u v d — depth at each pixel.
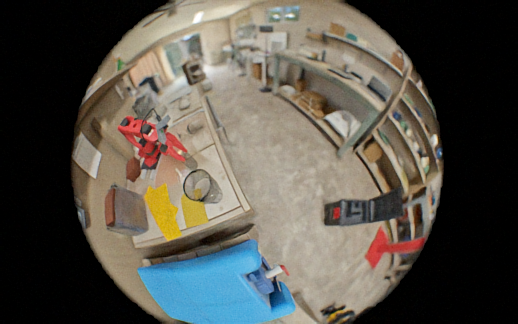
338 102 1.448
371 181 1.113
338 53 0.825
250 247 0.195
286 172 1.237
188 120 0.528
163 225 0.282
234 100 1.924
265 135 1.484
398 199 0.383
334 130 1.340
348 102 1.266
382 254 0.525
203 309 0.077
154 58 1.835
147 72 2.136
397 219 0.640
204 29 1.960
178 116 0.540
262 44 1.995
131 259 0.138
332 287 0.535
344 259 0.709
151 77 2.122
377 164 1.104
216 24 1.939
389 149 0.783
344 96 1.272
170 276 0.118
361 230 0.836
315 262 0.762
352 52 0.615
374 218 0.602
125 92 0.347
